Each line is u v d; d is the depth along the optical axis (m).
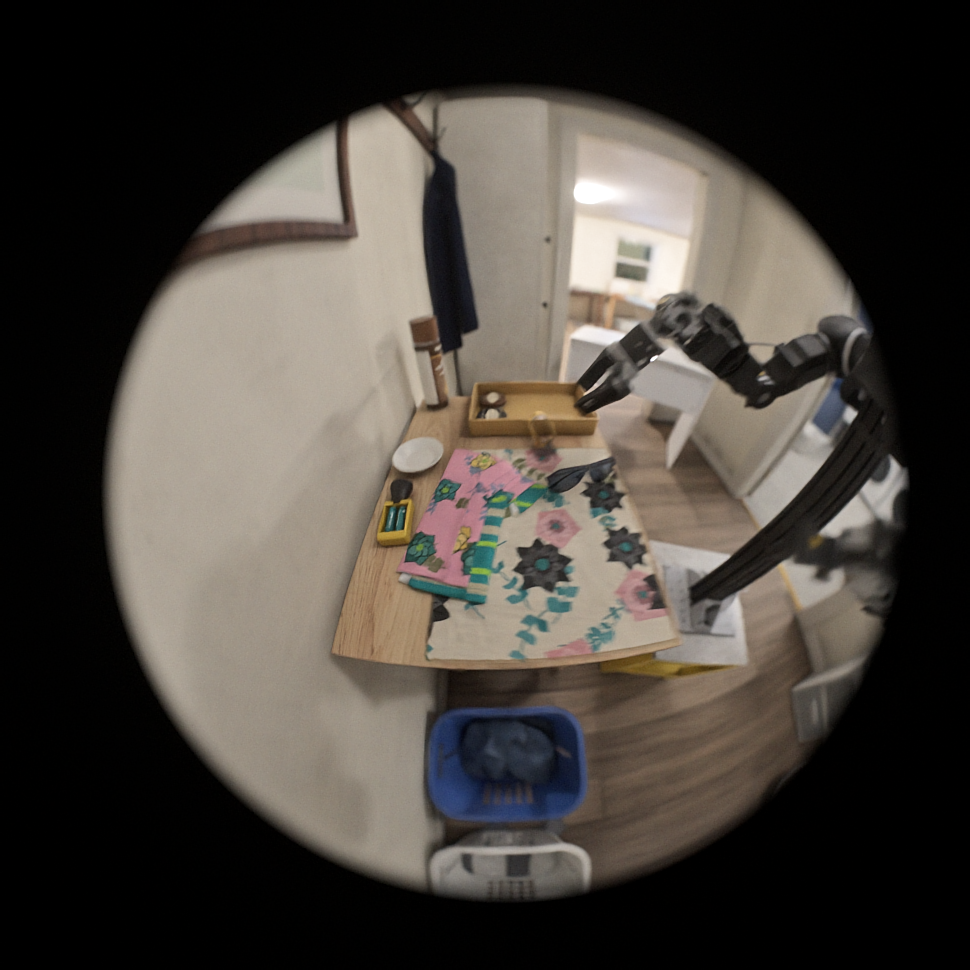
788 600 0.915
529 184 0.635
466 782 0.557
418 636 0.283
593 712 0.752
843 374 0.183
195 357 0.107
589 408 0.378
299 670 0.215
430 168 0.523
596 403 0.363
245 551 0.176
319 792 0.154
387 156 0.268
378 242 0.368
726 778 0.442
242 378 0.165
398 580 0.334
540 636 0.283
